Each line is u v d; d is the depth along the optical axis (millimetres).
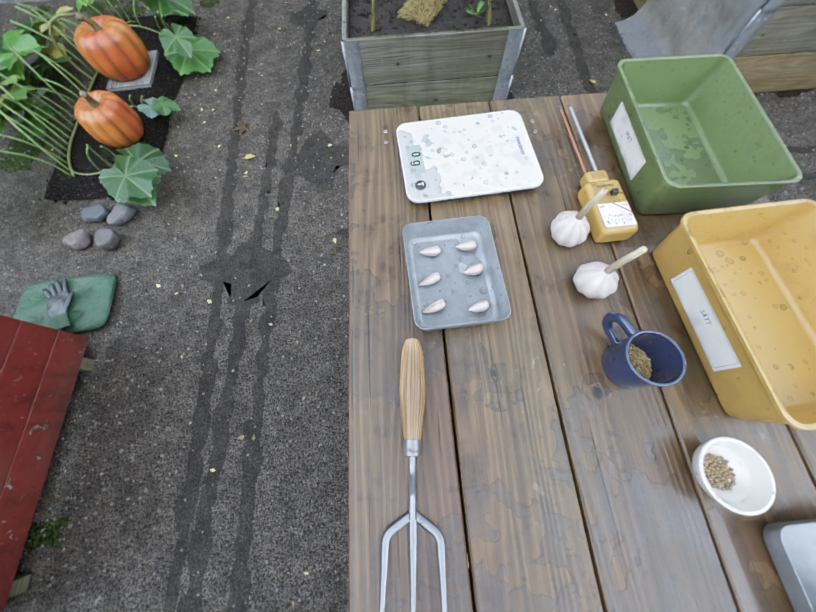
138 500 1092
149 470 1125
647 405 385
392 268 462
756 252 454
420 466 368
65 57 1682
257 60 1919
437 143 523
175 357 1268
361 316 437
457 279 452
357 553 340
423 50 1393
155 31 1898
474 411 389
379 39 1343
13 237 1499
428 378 404
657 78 523
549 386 397
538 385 398
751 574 325
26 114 1606
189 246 1454
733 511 320
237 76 1877
